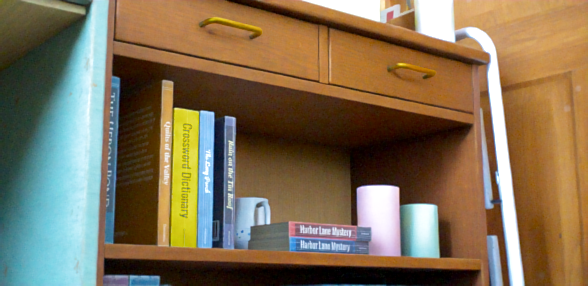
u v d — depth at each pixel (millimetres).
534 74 1764
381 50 1406
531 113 1758
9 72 1076
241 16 1230
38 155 952
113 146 1110
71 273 835
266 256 1189
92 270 824
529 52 1781
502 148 1542
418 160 1637
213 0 1202
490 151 1829
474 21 1916
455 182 1552
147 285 1093
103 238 1035
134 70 1169
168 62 1139
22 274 947
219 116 1468
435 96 1474
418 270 1517
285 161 1690
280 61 1263
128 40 1104
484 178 1574
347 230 1326
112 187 1099
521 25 1806
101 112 858
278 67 1258
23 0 846
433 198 1592
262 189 1642
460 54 1507
